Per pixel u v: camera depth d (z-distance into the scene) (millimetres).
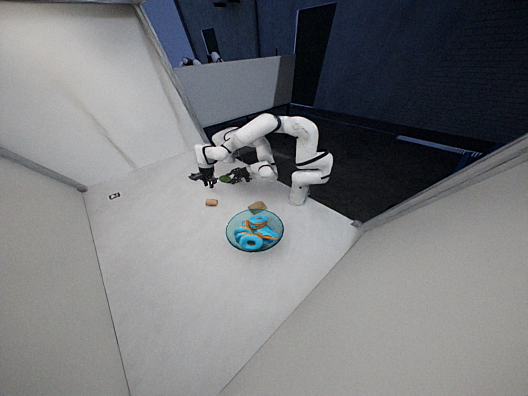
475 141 2570
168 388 434
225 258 694
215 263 680
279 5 3208
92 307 536
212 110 1688
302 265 655
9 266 453
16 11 583
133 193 1049
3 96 685
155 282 636
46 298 459
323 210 863
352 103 3545
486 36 1956
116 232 825
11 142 785
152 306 576
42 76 710
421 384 125
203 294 596
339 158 2405
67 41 688
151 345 500
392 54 2608
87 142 965
